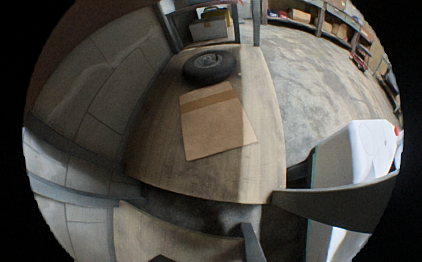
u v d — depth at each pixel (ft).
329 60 2.314
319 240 0.291
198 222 1.280
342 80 1.832
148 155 1.212
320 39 3.318
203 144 1.137
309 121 1.603
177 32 2.024
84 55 0.521
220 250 0.657
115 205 0.914
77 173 0.595
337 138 0.461
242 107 1.244
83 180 0.656
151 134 1.336
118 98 1.207
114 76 1.062
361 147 0.251
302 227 0.749
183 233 0.780
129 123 1.457
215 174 1.001
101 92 0.922
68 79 0.428
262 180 0.897
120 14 0.604
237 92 1.375
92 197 0.632
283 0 3.034
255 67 1.557
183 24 2.454
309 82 1.979
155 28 1.517
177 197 1.490
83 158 0.629
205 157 1.089
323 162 0.564
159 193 1.552
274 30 3.763
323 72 2.068
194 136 1.195
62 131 0.452
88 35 0.419
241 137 1.097
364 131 0.267
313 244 0.323
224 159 1.048
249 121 1.171
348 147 0.341
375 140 0.204
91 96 0.790
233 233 1.134
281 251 0.818
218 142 1.118
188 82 1.641
